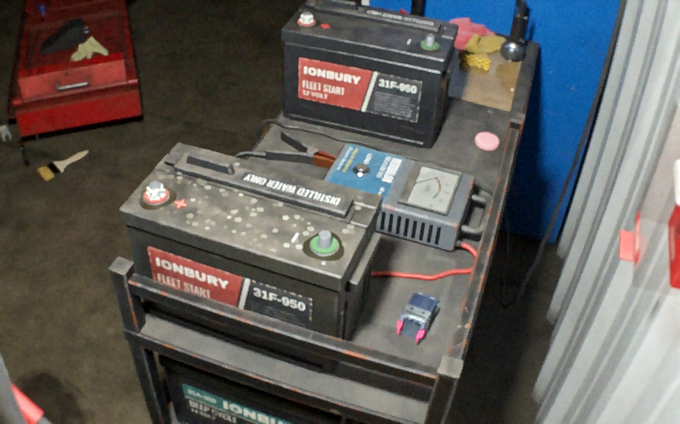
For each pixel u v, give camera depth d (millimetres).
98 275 2182
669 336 773
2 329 1985
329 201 970
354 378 1019
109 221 2376
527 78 1698
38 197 2459
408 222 1208
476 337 2042
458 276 1182
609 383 1044
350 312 1018
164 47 3319
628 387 863
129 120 2841
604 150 1685
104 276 2180
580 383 1312
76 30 2744
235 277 961
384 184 1250
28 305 2067
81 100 2482
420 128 1424
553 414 1421
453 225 1180
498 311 2121
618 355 1054
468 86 1648
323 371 1028
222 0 3737
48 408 1785
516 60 1763
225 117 2868
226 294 992
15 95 2685
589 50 1867
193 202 978
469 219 1292
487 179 1384
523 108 1590
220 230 937
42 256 2233
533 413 1832
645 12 1422
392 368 903
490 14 1917
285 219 957
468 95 1617
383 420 975
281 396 1107
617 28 909
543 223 2291
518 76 1703
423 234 1213
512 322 2087
